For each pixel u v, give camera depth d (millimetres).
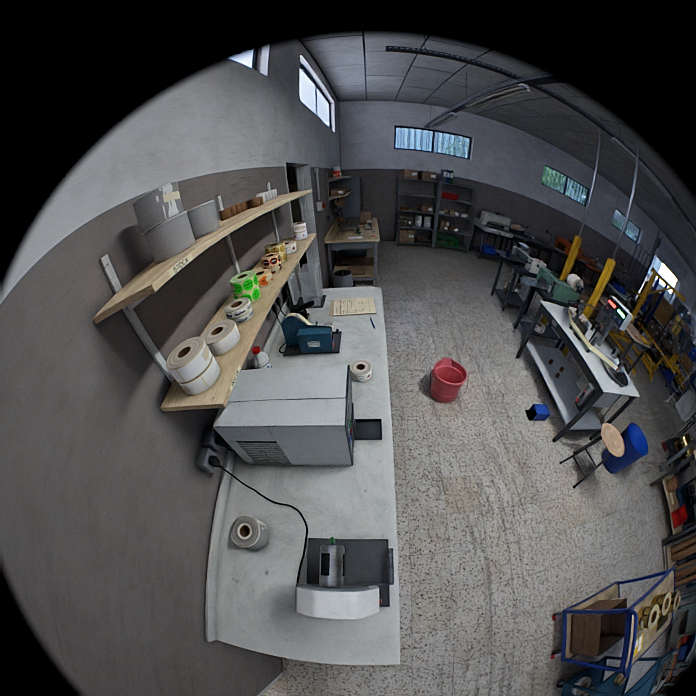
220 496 896
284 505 947
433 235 4648
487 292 3710
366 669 1160
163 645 351
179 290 589
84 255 163
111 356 364
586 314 2102
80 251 144
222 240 752
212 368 588
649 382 2790
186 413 722
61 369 204
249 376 886
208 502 829
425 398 2382
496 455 2050
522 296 3785
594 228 3464
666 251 2244
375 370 1338
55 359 180
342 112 2030
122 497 404
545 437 2143
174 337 618
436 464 2015
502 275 4287
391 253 4594
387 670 1154
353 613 515
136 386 474
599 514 1665
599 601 1065
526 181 3096
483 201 3938
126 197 186
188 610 545
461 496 1864
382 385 1280
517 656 1105
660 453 1956
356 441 1107
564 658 883
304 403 812
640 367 3012
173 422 651
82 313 231
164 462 599
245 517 812
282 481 1002
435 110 1871
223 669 571
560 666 937
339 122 2290
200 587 658
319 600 527
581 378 1842
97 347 309
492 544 1643
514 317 3303
